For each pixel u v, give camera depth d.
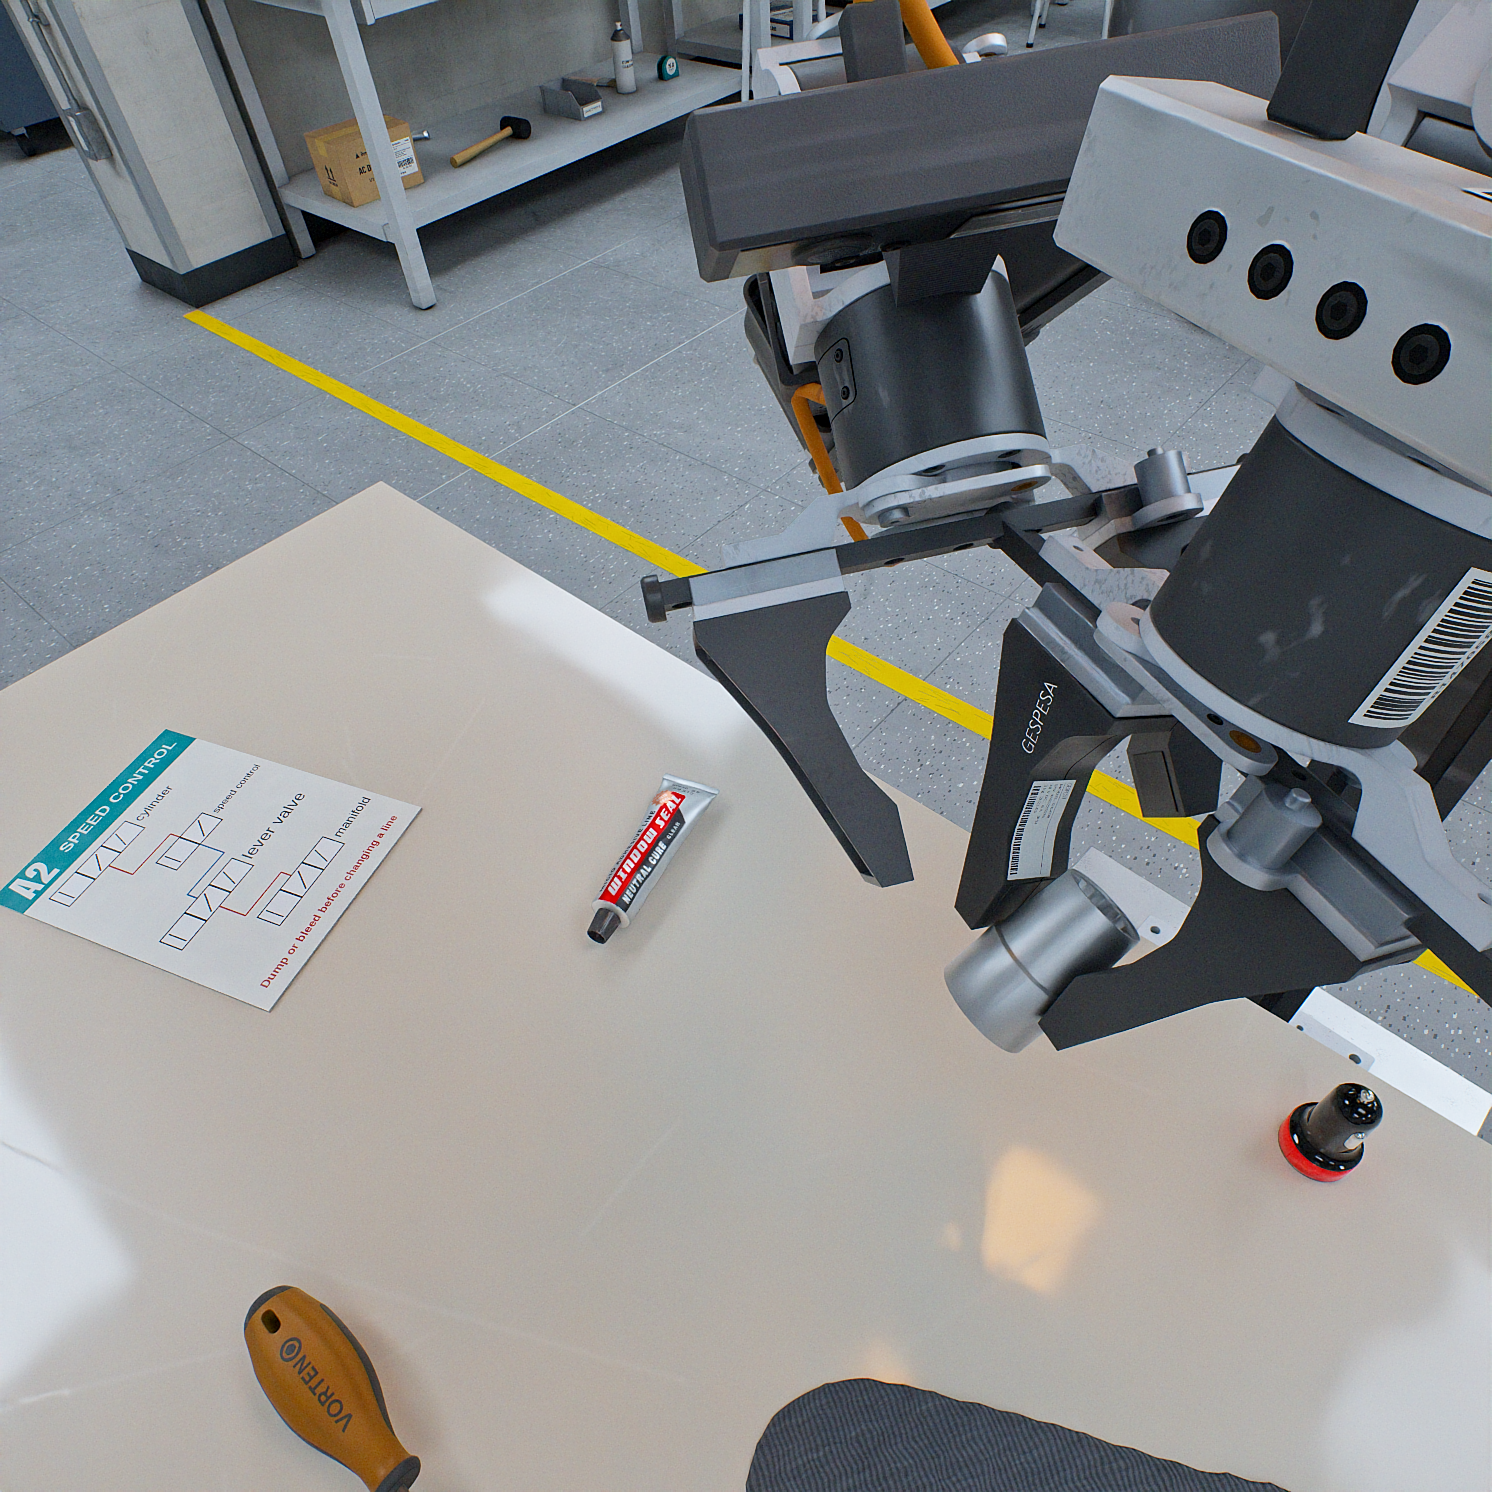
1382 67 0.132
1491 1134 1.220
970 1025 0.486
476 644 0.693
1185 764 0.264
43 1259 0.439
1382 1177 0.429
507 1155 0.457
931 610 1.917
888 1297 0.410
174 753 0.637
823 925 0.528
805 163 0.199
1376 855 0.194
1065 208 0.168
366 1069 0.489
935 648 1.846
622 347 2.697
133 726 0.659
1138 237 0.156
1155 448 0.263
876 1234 0.426
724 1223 0.432
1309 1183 0.429
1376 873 0.194
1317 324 0.133
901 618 1.907
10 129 3.954
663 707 0.641
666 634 1.916
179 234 2.894
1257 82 0.205
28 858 0.590
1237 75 0.205
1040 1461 0.366
